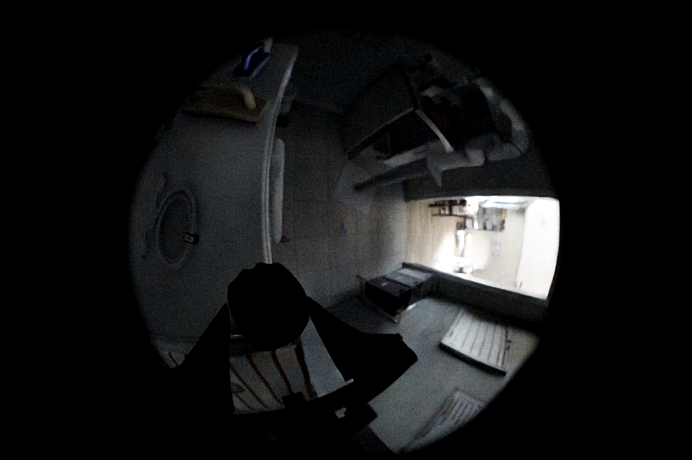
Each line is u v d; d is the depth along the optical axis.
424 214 2.222
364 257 1.551
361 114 0.907
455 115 0.534
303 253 1.173
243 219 0.149
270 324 0.070
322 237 1.251
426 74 0.397
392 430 0.208
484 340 0.536
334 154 1.193
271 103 0.130
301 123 0.960
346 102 0.945
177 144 0.065
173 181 0.079
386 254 1.752
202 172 0.105
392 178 0.921
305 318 0.100
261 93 0.114
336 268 1.372
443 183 1.291
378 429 0.228
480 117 0.610
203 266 0.122
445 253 3.171
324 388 0.492
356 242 1.465
